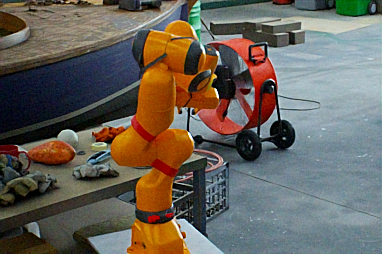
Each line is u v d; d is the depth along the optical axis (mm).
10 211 2646
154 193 2579
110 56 4653
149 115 2448
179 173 3098
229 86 5612
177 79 2825
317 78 7957
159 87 2394
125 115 5741
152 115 2446
